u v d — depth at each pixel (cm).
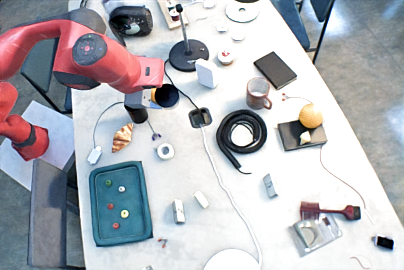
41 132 138.3
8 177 207.2
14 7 329.7
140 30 136.0
